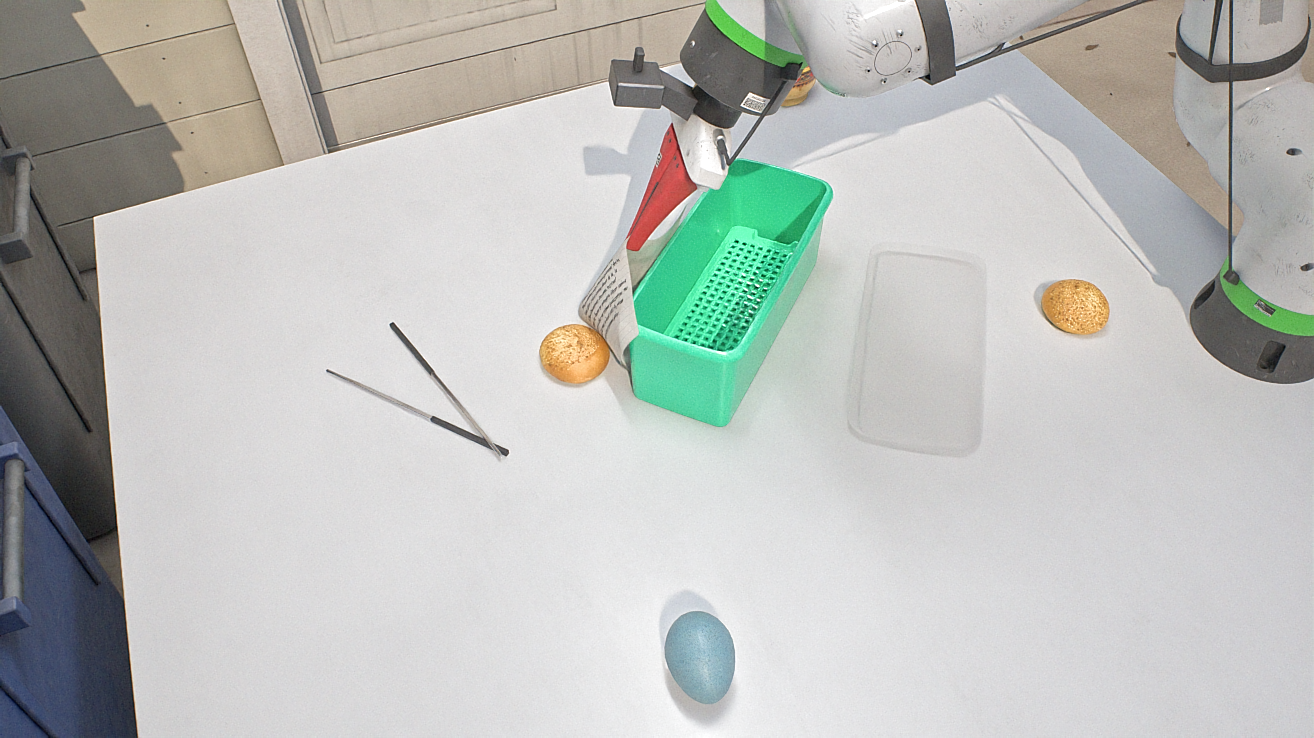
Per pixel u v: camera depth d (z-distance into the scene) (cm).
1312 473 102.9
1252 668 89.5
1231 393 109.9
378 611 95.2
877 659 91.1
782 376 112.8
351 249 127.7
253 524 101.6
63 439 164.8
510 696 89.6
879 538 99.2
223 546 100.0
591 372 111.4
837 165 136.4
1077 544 98.3
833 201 131.7
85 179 215.6
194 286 124.0
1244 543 97.8
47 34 192.3
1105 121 259.3
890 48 71.4
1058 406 109.3
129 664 160.8
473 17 240.1
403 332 118.3
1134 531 99.0
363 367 114.9
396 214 131.8
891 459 105.3
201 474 105.7
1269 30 100.0
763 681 90.1
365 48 235.4
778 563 97.7
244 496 103.8
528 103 147.0
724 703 88.8
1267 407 108.6
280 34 208.1
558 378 111.9
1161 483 102.6
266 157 228.4
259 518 102.1
